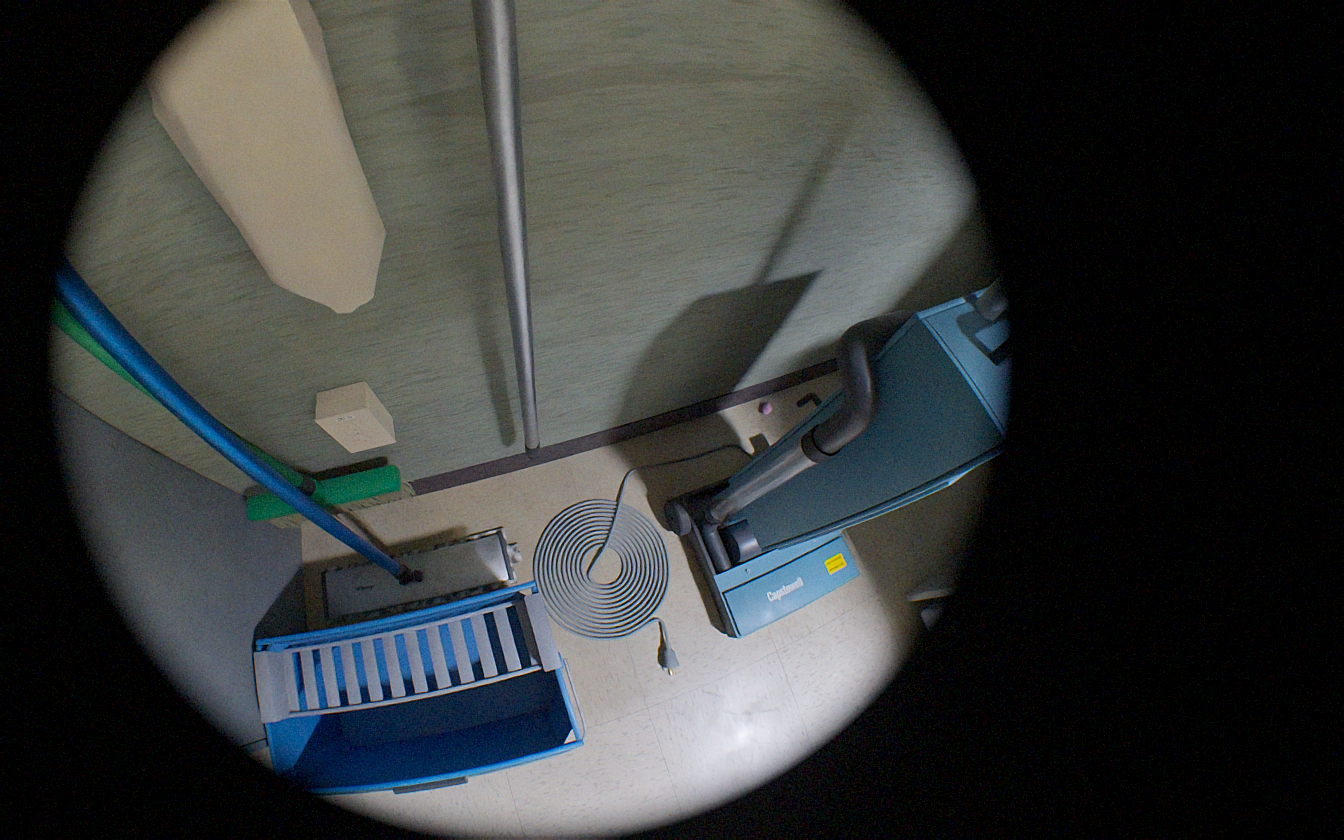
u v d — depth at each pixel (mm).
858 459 400
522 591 803
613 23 243
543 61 257
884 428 358
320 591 804
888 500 365
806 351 862
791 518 543
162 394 267
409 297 416
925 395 302
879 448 368
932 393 294
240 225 208
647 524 863
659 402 849
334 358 460
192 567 504
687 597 776
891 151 397
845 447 419
